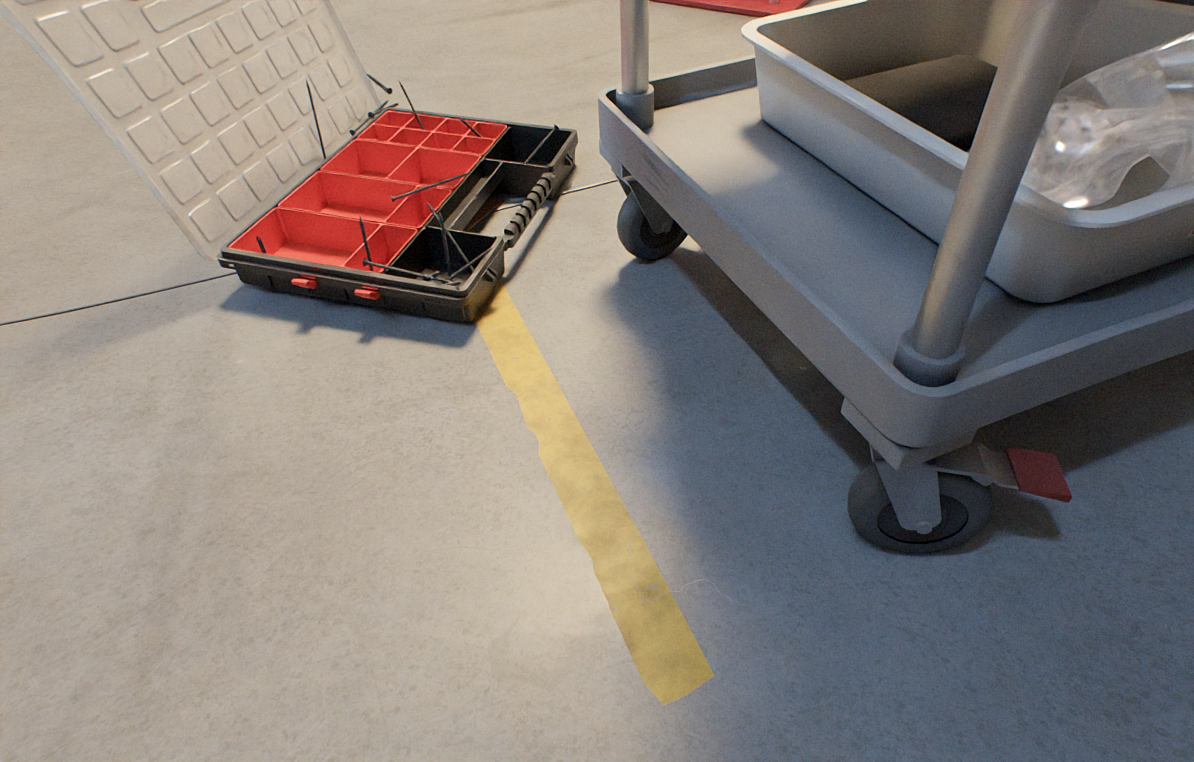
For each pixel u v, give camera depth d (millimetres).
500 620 573
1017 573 587
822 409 717
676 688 531
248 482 681
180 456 707
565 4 1568
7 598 610
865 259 598
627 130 724
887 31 796
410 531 635
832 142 676
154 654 568
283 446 710
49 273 927
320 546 628
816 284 577
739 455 680
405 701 533
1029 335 526
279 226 922
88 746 526
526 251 930
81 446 721
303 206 958
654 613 571
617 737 509
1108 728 508
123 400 764
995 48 815
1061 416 701
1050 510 627
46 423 745
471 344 806
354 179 969
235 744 518
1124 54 712
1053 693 523
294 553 625
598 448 692
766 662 542
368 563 614
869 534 584
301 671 552
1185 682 530
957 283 425
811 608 571
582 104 1225
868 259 598
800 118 707
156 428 734
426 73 1336
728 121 781
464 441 705
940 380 467
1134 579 582
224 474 689
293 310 860
